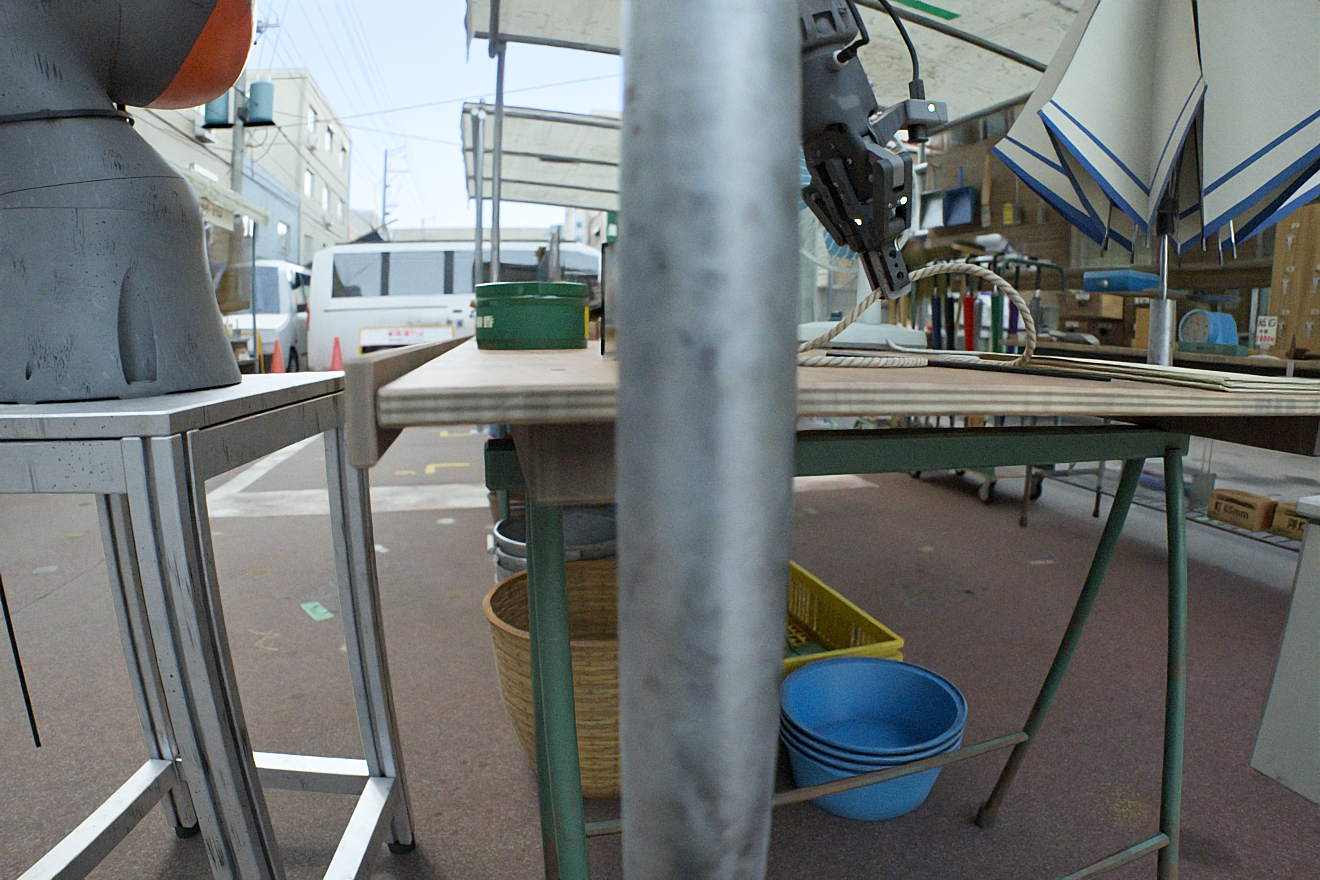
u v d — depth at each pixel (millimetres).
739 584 176
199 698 414
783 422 176
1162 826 617
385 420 252
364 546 782
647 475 175
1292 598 392
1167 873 608
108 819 677
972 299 3033
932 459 555
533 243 9423
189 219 537
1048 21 2380
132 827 706
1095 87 645
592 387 272
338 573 783
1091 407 343
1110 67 647
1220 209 617
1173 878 605
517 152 5708
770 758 198
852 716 1178
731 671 180
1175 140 573
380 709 820
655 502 175
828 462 529
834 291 10065
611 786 1018
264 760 835
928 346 7651
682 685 181
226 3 502
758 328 165
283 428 566
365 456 253
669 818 189
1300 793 384
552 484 304
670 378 167
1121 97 651
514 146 5502
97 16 450
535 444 300
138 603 761
